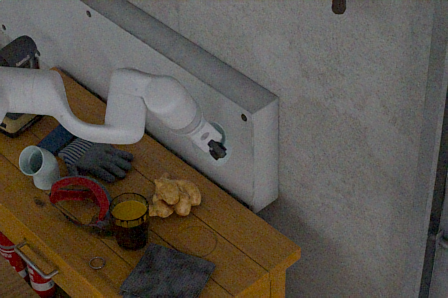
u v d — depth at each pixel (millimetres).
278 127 2457
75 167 2638
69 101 2851
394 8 1995
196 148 2304
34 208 2561
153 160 2664
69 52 2898
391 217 2290
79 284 2479
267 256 2409
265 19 2317
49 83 2073
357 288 2514
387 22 2027
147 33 2608
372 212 2335
